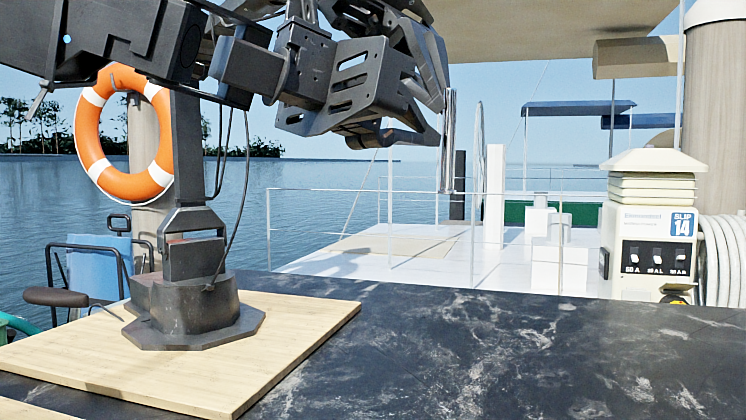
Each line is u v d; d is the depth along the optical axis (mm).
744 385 557
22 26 247
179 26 252
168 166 1926
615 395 543
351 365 631
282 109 378
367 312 856
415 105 359
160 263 2113
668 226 1172
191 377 557
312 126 325
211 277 718
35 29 247
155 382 542
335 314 799
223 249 741
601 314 841
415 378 593
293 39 298
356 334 746
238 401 502
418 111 364
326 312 810
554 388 563
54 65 247
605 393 548
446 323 798
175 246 686
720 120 1413
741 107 1389
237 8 544
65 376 551
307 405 524
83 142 2036
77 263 1818
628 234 1201
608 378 587
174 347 635
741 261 1106
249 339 682
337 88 337
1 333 1155
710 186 1444
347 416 502
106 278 1788
